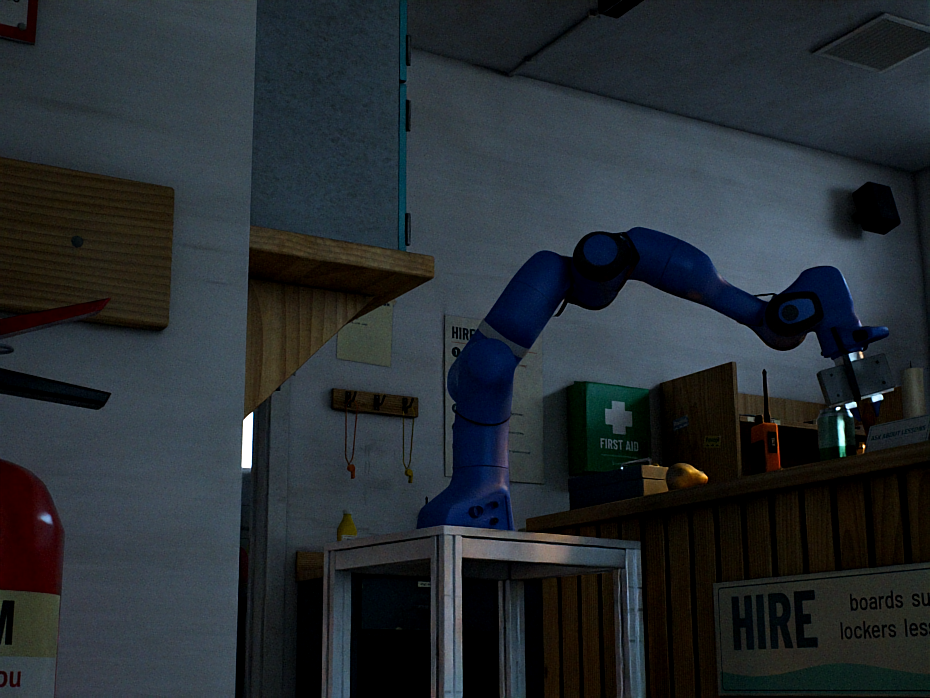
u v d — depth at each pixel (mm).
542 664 4350
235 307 1145
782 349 2815
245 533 8180
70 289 1060
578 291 2771
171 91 1157
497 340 2615
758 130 5889
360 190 1452
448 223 5045
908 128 5872
